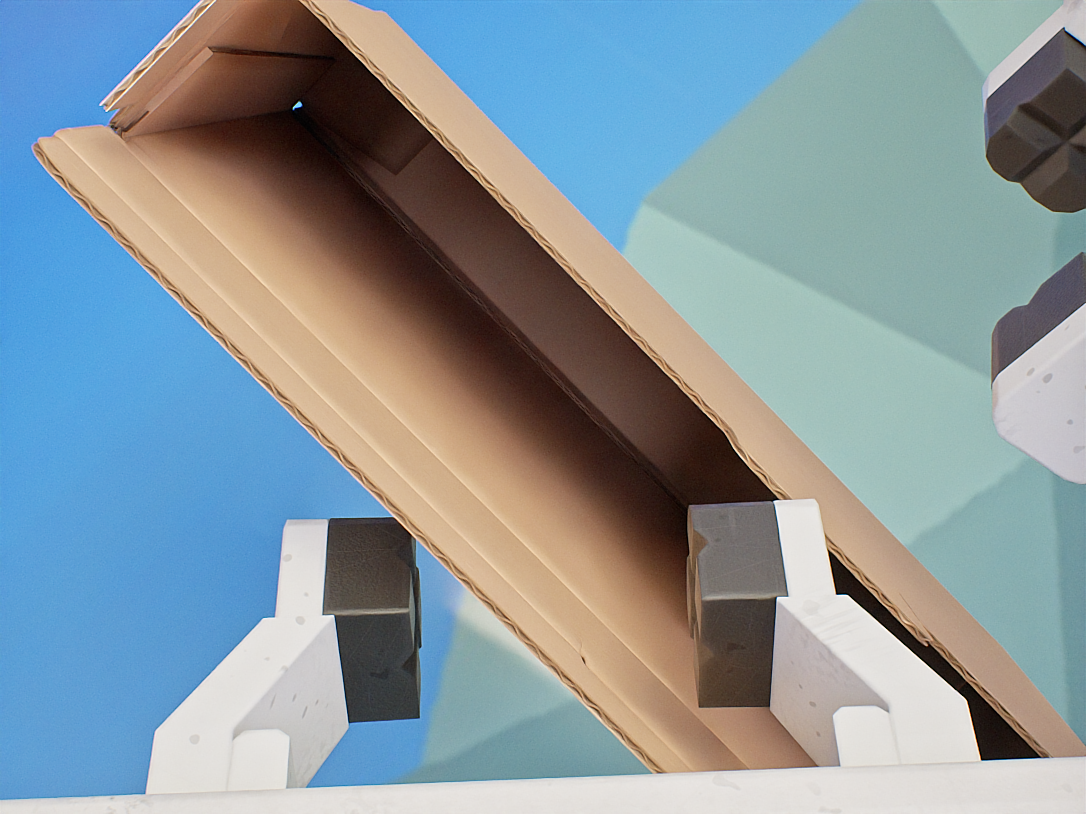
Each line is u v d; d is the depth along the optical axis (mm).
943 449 618
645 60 654
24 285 601
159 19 638
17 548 572
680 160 643
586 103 646
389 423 257
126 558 575
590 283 266
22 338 595
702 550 234
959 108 662
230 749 212
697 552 238
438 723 569
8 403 587
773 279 632
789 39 664
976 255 644
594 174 637
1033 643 599
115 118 260
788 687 233
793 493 265
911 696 215
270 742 213
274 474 589
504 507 274
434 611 581
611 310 267
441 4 653
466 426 298
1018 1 680
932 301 636
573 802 196
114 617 569
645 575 327
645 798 196
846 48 665
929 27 672
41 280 602
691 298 626
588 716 575
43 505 578
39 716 556
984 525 611
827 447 614
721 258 632
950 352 630
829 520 287
